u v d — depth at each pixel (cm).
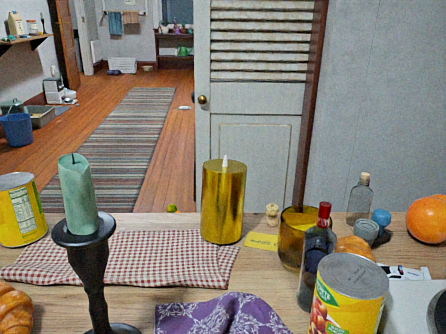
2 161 319.1
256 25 119.4
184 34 710.7
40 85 483.3
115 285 52.4
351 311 37.7
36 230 60.6
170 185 282.0
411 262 58.1
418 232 60.6
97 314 37.6
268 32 121.1
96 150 344.6
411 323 39.8
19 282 52.7
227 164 60.5
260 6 116.6
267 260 58.0
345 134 115.4
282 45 122.3
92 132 391.6
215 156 139.0
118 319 46.8
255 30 123.9
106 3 714.1
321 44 110.3
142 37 742.7
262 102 129.3
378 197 125.6
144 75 703.0
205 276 53.6
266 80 131.4
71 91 538.5
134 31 737.4
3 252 58.9
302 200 133.2
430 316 40.3
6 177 60.8
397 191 124.8
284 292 51.7
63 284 52.5
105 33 737.2
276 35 120.9
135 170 304.9
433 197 61.4
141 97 538.6
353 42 103.7
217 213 58.7
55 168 307.4
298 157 133.5
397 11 100.6
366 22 101.5
